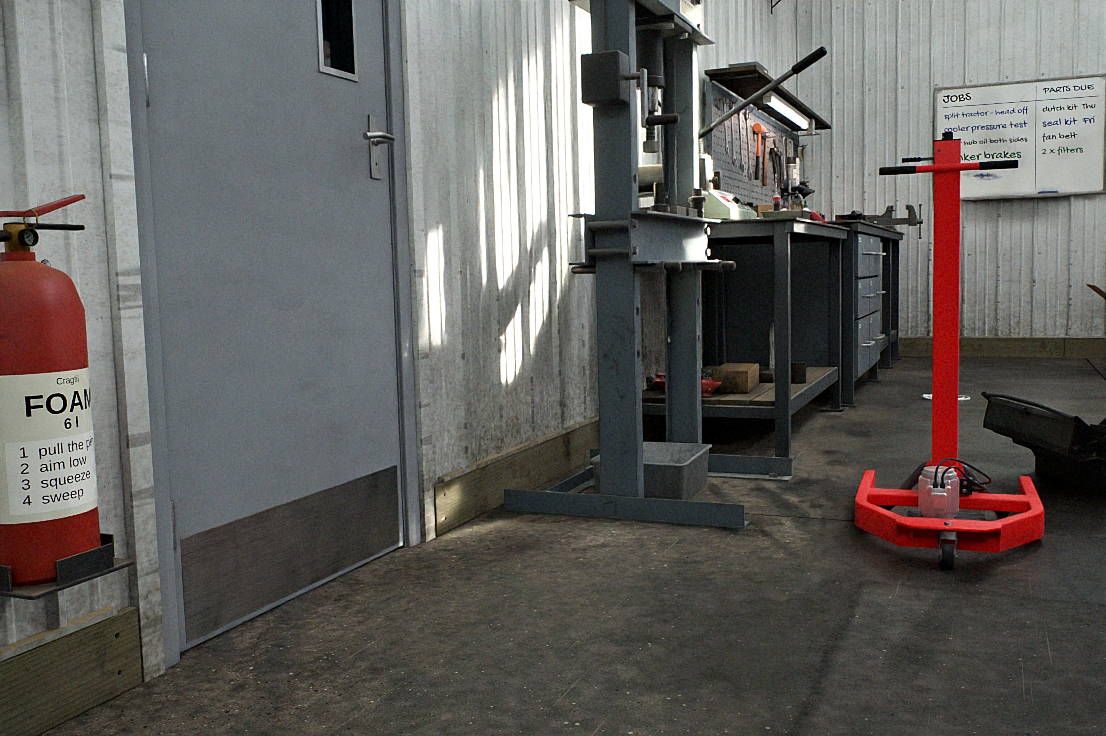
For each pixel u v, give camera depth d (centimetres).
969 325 739.2
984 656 181.7
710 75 519.5
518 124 321.5
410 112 258.5
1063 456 305.8
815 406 505.2
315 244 227.7
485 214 301.9
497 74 307.5
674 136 341.1
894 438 408.0
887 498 273.1
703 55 523.8
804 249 506.6
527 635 198.0
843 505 297.5
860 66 751.3
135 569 177.7
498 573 239.1
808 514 287.9
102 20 169.2
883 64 745.0
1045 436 298.1
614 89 268.0
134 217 176.0
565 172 357.4
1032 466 346.3
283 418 218.1
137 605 178.3
